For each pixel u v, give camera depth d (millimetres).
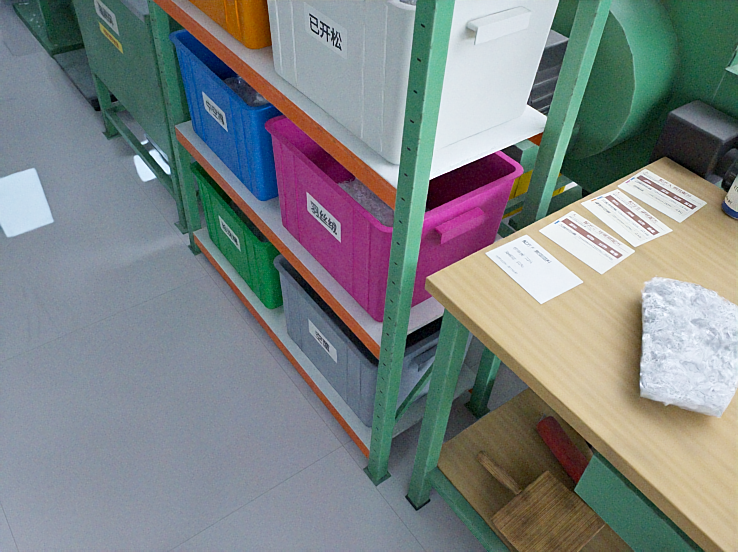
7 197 2523
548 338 1094
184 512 1682
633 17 1449
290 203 1579
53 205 2503
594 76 1531
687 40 1486
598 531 1489
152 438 1826
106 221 2453
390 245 1291
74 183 2603
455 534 1675
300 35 1241
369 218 1274
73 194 2554
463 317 1133
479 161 1504
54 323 2097
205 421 1872
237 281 2128
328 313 2042
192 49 1835
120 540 1624
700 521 880
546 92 1507
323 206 1436
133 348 2042
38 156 2716
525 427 1698
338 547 1637
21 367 1972
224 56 1500
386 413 1547
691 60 1496
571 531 1479
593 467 1036
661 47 1478
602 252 1250
